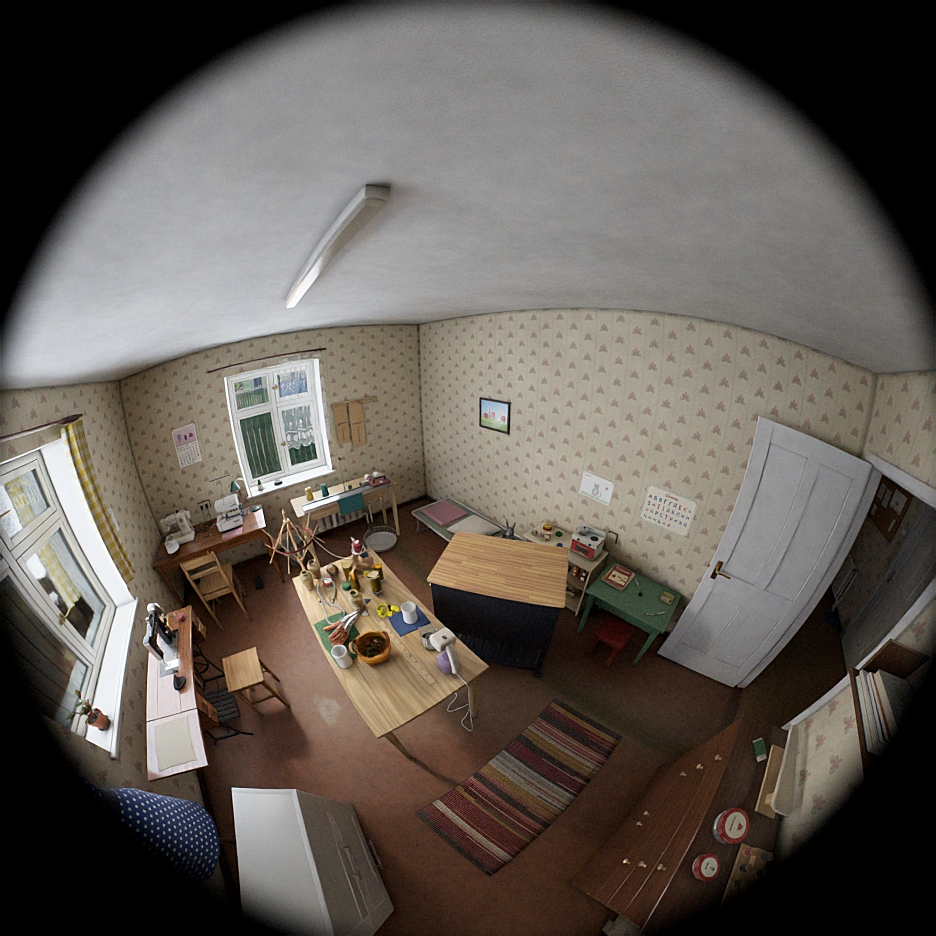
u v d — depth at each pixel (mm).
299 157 202
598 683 1743
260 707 1326
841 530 667
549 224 590
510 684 1825
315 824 439
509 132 218
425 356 3578
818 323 439
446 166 327
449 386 3386
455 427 3516
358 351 3108
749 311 778
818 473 797
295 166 222
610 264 842
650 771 949
